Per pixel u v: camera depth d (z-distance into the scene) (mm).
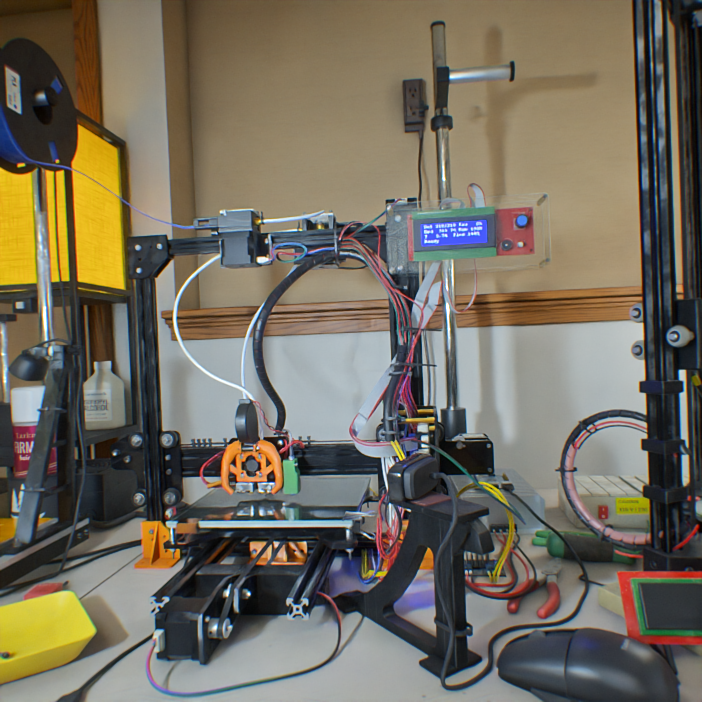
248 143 1483
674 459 550
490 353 1275
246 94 1481
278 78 1470
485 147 1413
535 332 1262
